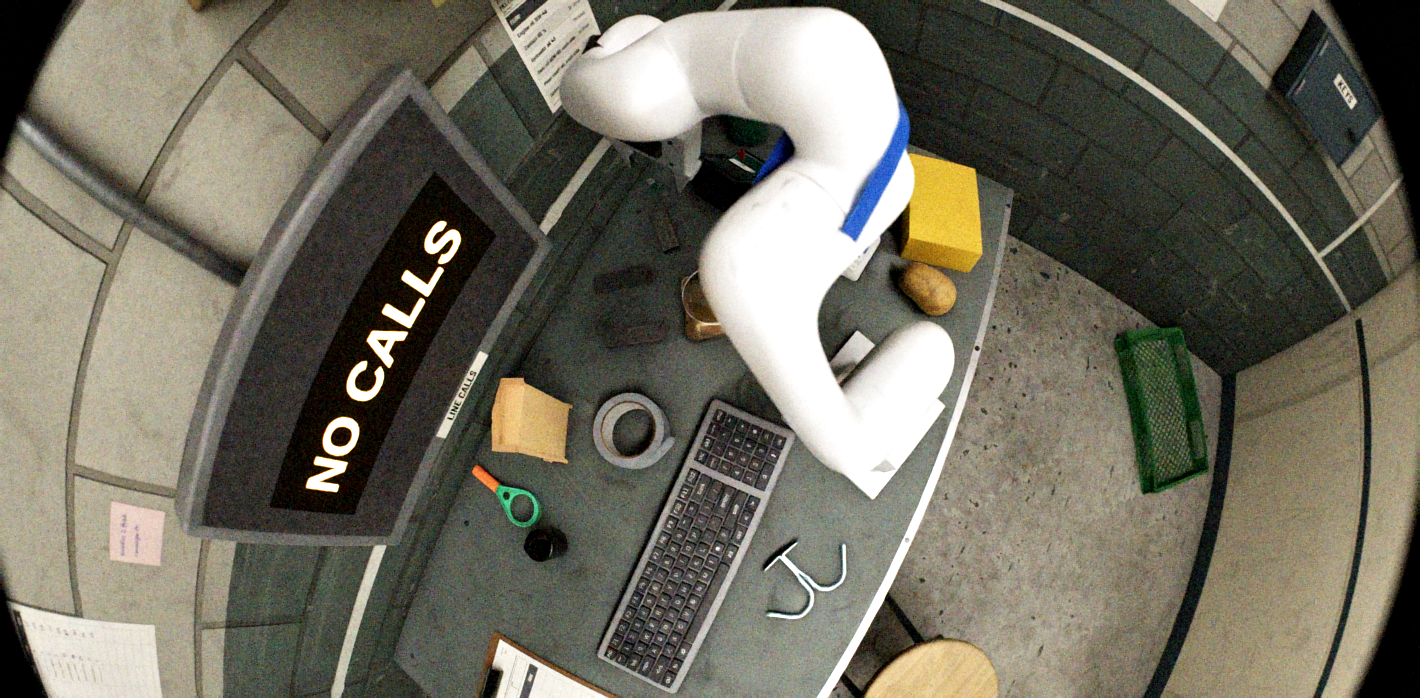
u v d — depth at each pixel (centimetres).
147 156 12.2
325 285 28.9
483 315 49.7
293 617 40.8
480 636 64.2
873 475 61.4
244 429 24.5
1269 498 62.0
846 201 24.6
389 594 61.2
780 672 56.6
